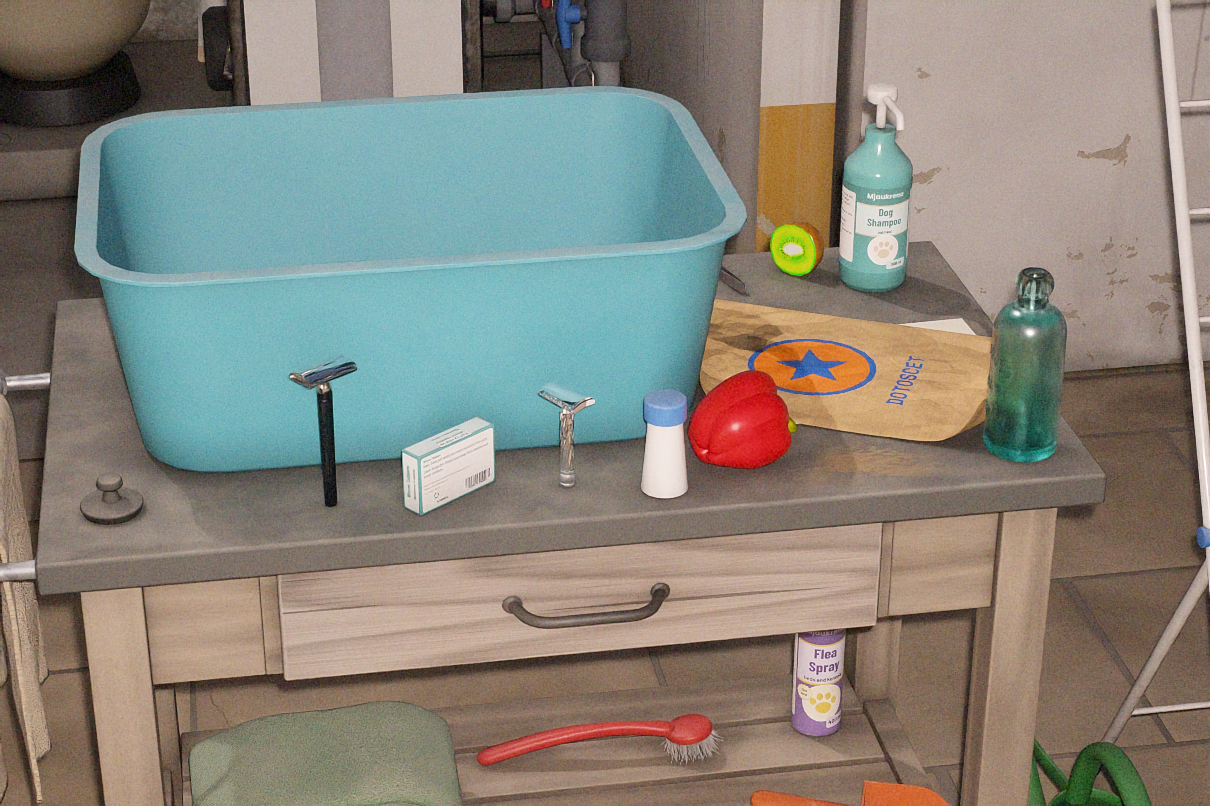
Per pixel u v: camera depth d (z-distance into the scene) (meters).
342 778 2.299
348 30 3.725
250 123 2.256
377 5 3.714
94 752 2.933
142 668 1.988
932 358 2.229
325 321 1.958
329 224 2.302
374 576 1.977
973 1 3.562
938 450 2.068
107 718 2.004
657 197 2.289
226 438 2.006
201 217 2.278
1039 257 3.777
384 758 2.318
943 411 2.132
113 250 2.102
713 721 2.572
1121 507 3.481
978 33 3.586
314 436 2.020
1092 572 3.318
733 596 2.047
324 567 1.940
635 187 2.317
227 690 3.056
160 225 2.264
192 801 2.443
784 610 2.063
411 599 1.993
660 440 1.970
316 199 2.291
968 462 2.049
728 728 2.561
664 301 2.005
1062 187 3.728
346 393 2.001
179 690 3.054
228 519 1.960
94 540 1.929
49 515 1.966
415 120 2.282
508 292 1.972
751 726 2.564
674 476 1.984
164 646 1.994
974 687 2.190
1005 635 2.125
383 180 2.296
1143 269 3.820
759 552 2.031
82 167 2.122
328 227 2.303
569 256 1.947
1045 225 3.753
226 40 4.552
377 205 2.304
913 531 2.070
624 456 2.058
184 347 1.950
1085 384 3.842
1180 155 2.429
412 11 3.738
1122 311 3.848
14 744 2.947
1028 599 2.112
